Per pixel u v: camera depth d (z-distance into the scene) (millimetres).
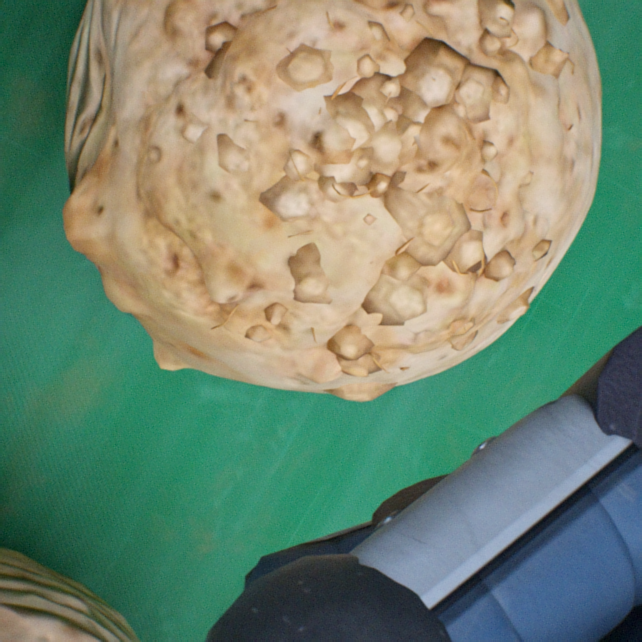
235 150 281
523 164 293
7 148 386
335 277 286
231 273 287
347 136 277
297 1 282
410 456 446
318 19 280
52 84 385
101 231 299
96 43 326
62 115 388
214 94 283
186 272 293
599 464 102
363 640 94
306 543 144
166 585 434
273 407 428
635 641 108
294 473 436
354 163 280
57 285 400
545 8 303
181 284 294
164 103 293
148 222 294
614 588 101
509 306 317
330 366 306
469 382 445
